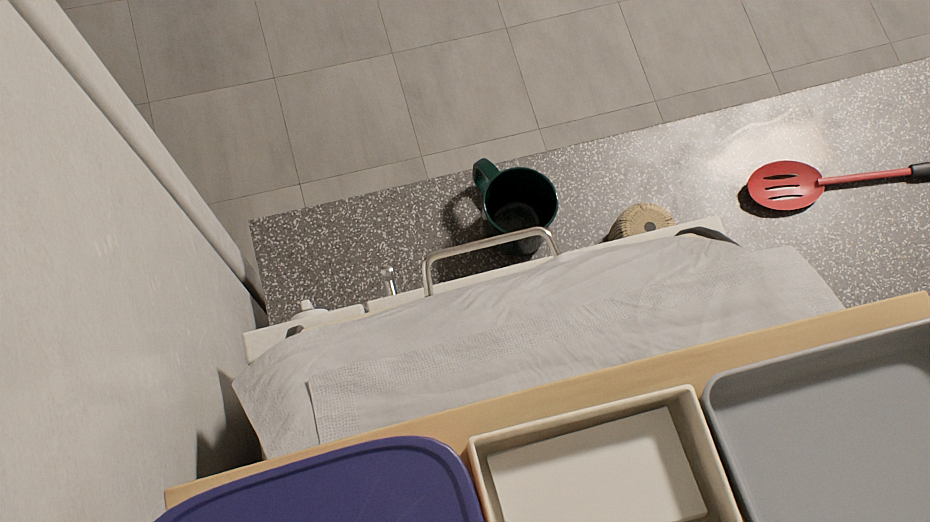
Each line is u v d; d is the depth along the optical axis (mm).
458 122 2172
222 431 762
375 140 2150
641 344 610
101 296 535
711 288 639
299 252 1089
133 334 578
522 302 658
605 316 629
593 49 2249
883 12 2296
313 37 2243
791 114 1168
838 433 488
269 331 781
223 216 2074
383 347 636
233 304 965
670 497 470
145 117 2156
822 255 1102
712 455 457
